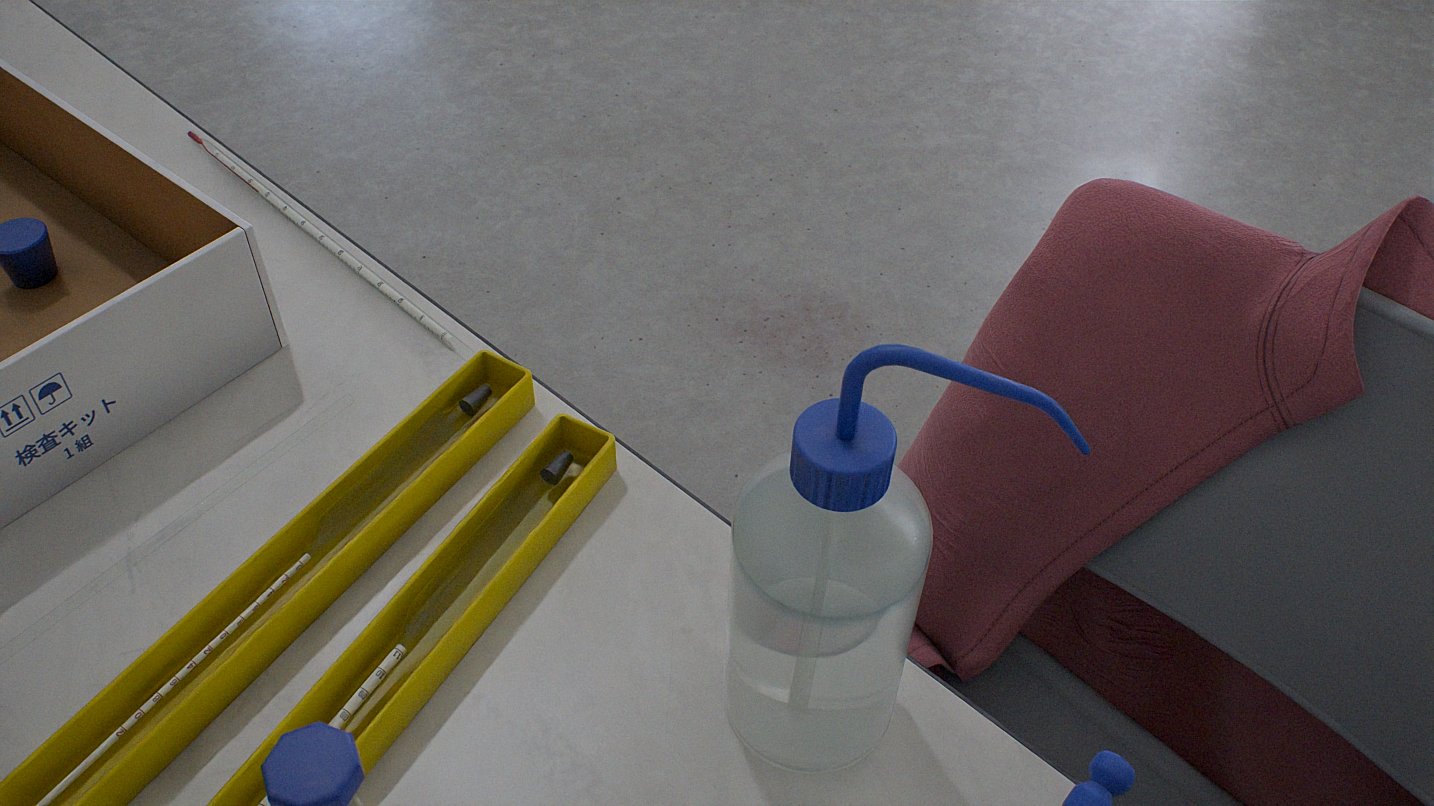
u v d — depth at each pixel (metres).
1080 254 0.678
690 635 0.563
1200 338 0.679
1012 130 2.130
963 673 0.831
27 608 0.565
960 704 0.541
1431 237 0.616
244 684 0.535
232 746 0.520
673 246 1.892
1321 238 1.939
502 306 1.789
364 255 0.745
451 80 2.205
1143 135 2.128
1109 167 2.060
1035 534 0.789
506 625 0.564
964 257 1.888
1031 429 0.735
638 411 1.650
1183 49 2.332
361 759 0.501
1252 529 0.716
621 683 0.545
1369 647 0.690
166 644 0.529
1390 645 0.680
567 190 1.985
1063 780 0.516
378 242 1.885
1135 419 0.722
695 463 1.588
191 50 2.261
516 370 0.647
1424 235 0.618
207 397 0.660
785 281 1.840
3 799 0.482
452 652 0.539
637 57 2.271
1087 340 0.696
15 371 0.561
